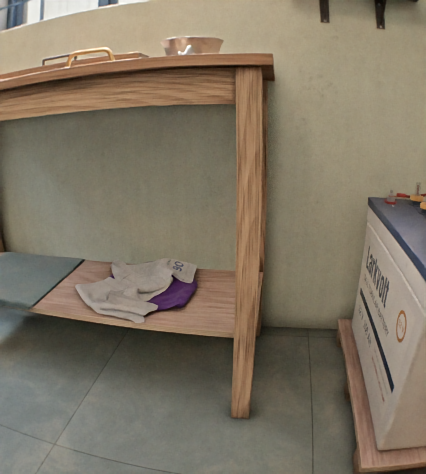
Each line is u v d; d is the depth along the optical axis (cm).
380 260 81.2
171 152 108.8
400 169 97.6
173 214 114.8
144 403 88.1
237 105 61.1
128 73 63.6
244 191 65.6
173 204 113.8
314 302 115.5
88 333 117.5
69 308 89.3
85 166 115.1
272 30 92.4
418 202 86.7
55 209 122.0
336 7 86.5
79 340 113.5
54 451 70.3
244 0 90.7
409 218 76.9
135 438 76.6
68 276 106.5
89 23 99.9
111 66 60.6
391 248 73.2
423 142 93.6
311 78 94.8
